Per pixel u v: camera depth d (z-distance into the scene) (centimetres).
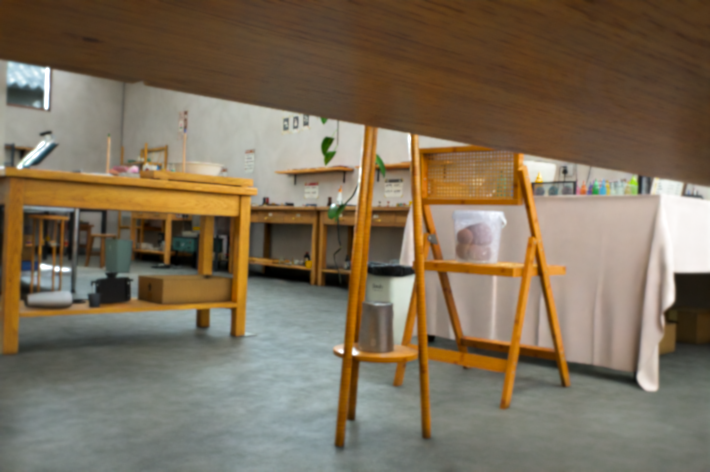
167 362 280.8
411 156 191.0
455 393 247.0
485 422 209.9
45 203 292.4
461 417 214.5
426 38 23.9
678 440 199.3
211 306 344.4
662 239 265.6
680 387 274.0
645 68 26.7
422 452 178.4
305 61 27.9
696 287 479.8
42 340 319.5
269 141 872.3
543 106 35.2
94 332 348.7
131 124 1182.3
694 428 213.1
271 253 861.9
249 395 231.3
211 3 21.1
